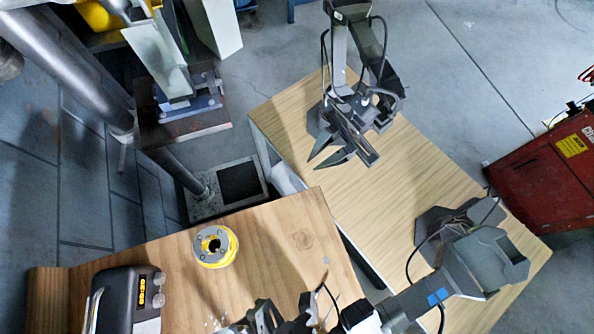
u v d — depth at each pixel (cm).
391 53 218.0
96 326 45.3
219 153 178.3
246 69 208.2
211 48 211.7
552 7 245.1
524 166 145.4
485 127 190.8
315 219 71.7
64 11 104.9
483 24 234.1
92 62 110.7
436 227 78.4
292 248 68.5
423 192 89.1
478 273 43.9
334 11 60.7
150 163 141.5
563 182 128.9
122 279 50.9
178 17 205.1
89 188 86.4
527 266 41.2
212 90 83.8
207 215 156.3
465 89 204.4
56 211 70.4
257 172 167.9
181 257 67.1
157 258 66.9
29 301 54.7
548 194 137.6
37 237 62.5
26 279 56.8
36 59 57.1
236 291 64.2
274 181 156.4
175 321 61.5
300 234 70.0
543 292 147.7
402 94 50.0
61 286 61.6
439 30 230.0
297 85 106.3
